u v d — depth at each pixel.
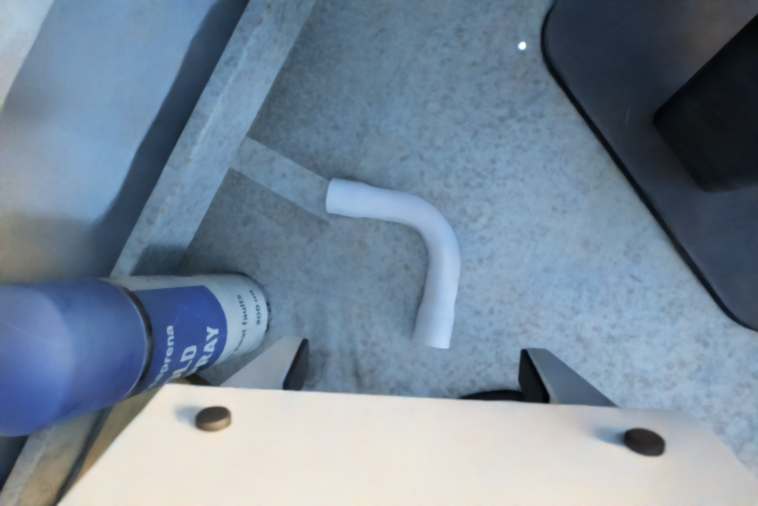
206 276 0.325
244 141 0.383
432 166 0.357
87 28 0.268
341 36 0.371
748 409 0.317
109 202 0.348
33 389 0.191
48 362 0.191
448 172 0.355
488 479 0.081
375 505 0.075
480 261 0.349
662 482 0.081
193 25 0.335
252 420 0.095
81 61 0.275
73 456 0.390
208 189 0.373
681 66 0.318
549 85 0.344
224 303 0.312
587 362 0.335
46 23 0.248
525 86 0.347
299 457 0.085
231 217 0.383
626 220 0.333
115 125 0.319
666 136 0.311
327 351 0.367
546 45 0.333
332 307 0.367
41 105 0.267
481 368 0.347
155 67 0.324
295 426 0.093
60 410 0.195
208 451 0.086
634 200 0.333
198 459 0.084
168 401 0.100
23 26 0.204
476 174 0.351
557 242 0.341
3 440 0.372
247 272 0.379
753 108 0.202
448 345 0.336
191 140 0.336
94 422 0.392
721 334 0.321
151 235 0.340
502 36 0.351
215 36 0.360
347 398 0.103
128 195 0.362
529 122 0.346
